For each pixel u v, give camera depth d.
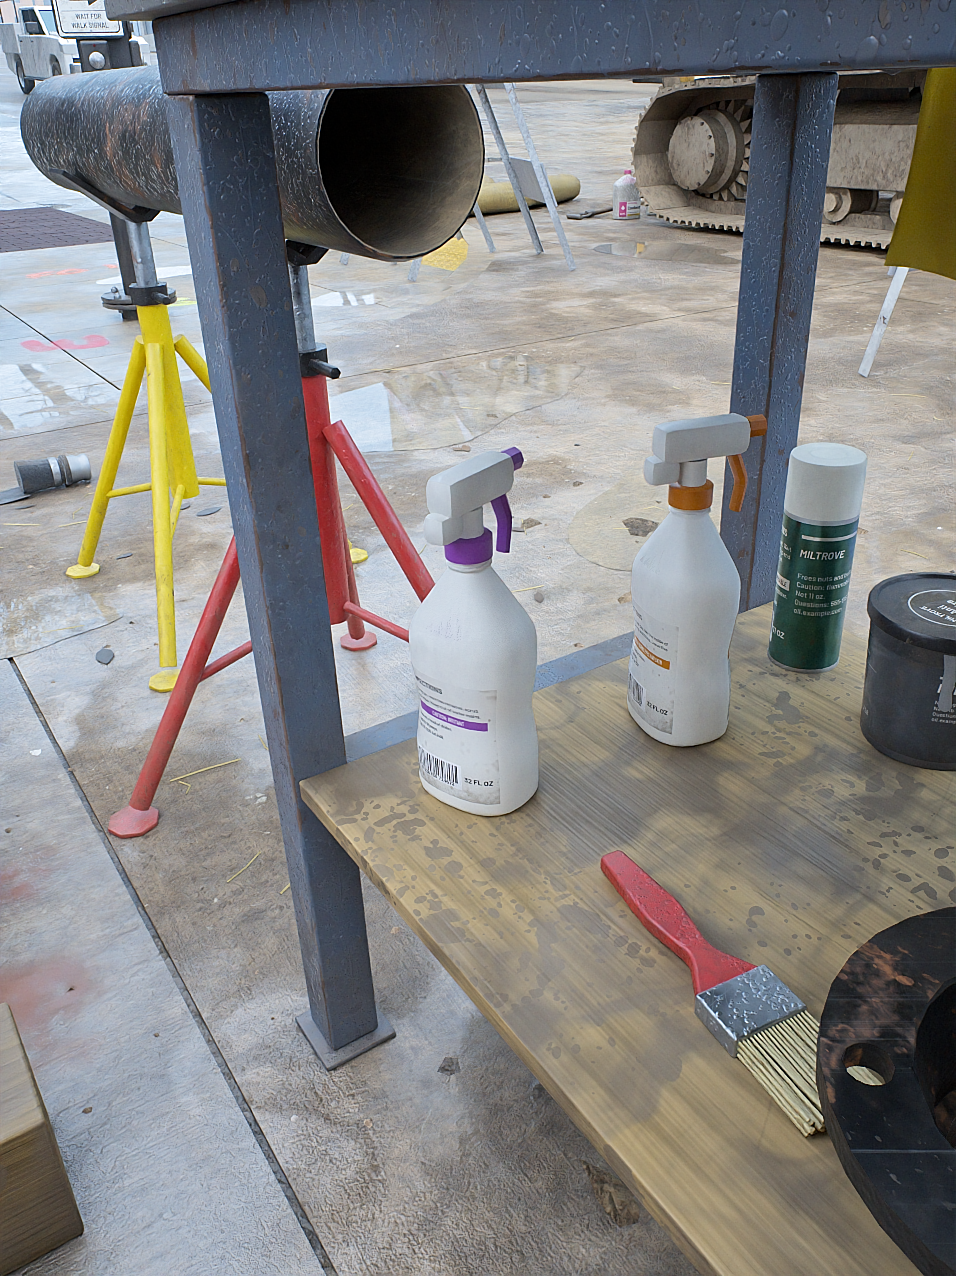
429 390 3.100
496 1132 0.900
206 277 0.656
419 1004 1.028
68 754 1.440
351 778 0.827
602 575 1.906
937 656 0.763
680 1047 0.587
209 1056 0.981
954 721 0.785
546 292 4.493
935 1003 0.485
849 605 1.768
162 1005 1.037
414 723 0.904
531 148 4.691
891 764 0.821
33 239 6.801
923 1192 0.398
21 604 1.871
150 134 1.151
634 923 0.675
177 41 0.585
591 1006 0.615
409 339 3.742
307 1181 0.865
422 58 0.389
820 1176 0.516
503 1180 0.861
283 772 0.836
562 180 7.681
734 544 1.054
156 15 0.586
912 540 2.004
